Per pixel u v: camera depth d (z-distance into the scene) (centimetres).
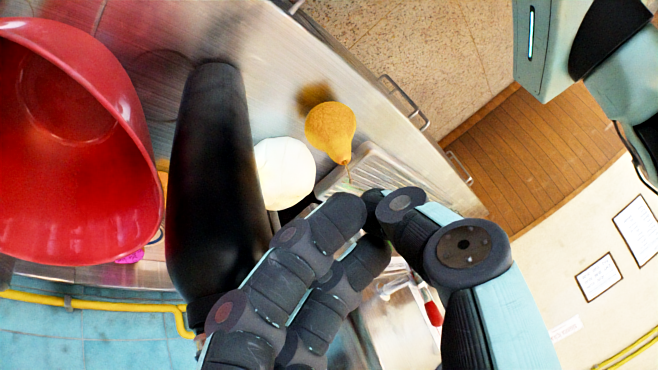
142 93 21.5
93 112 19.1
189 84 20.1
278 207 33.6
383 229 10.7
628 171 108.5
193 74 21.1
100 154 22.4
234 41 22.0
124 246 20.8
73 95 16.2
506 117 181.2
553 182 148.8
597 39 16.3
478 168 191.2
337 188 52.4
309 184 33.9
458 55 139.8
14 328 15.7
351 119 31.7
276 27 22.5
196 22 18.5
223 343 6.3
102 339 30.8
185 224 11.7
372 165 50.0
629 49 13.7
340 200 10.6
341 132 30.4
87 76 8.3
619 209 110.7
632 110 17.1
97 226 20.9
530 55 25.2
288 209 53.5
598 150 126.8
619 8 12.2
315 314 9.9
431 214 8.8
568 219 136.8
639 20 11.0
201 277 10.8
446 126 203.0
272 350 7.2
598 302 107.7
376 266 11.7
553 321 126.3
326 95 32.8
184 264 10.8
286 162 31.1
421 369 38.8
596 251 117.8
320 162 44.4
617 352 85.3
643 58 12.7
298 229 10.1
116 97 10.9
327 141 30.4
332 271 11.6
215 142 15.4
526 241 154.9
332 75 30.4
